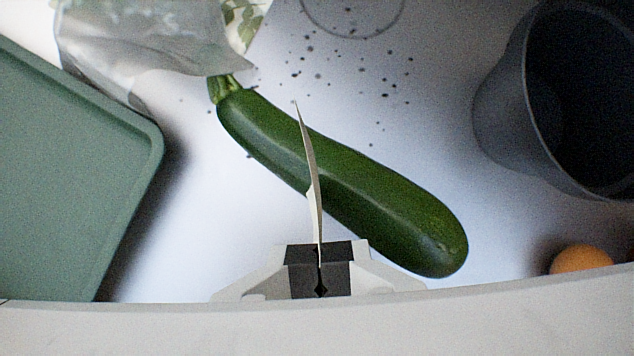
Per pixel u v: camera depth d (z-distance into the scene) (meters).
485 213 0.290
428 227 0.232
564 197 0.295
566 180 0.183
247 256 0.278
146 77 0.274
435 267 0.236
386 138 0.286
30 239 0.262
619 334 0.056
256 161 0.279
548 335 0.060
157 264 0.273
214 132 0.277
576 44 0.242
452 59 0.290
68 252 0.264
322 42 0.283
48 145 0.264
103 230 0.266
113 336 0.067
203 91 0.277
